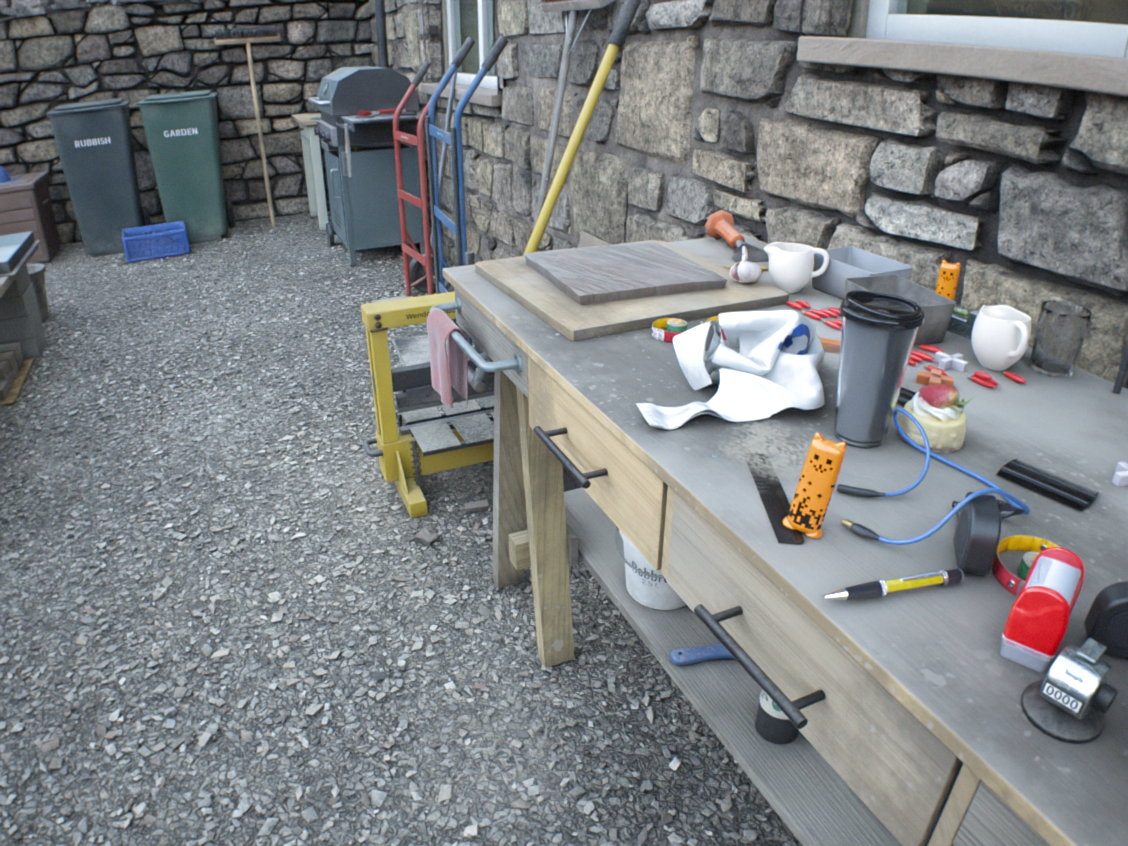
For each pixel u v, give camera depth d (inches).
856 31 64.21
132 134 206.82
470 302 57.99
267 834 50.44
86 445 100.97
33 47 185.48
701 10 76.65
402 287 163.22
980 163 51.66
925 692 21.88
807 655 26.89
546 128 119.13
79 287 167.92
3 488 90.58
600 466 40.84
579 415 42.19
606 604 72.89
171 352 130.51
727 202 79.80
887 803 23.99
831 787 42.62
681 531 33.94
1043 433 36.46
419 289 158.01
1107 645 22.48
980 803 20.41
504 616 71.42
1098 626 22.37
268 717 60.12
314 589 74.59
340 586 75.13
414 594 73.80
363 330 139.51
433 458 89.87
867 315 32.21
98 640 67.26
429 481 92.77
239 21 204.64
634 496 37.70
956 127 52.15
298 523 84.60
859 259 57.45
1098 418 37.93
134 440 102.24
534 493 59.92
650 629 55.02
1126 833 17.10
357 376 120.93
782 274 54.74
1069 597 21.58
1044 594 21.43
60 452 99.11
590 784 54.99
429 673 64.86
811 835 39.87
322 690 62.93
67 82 193.80
